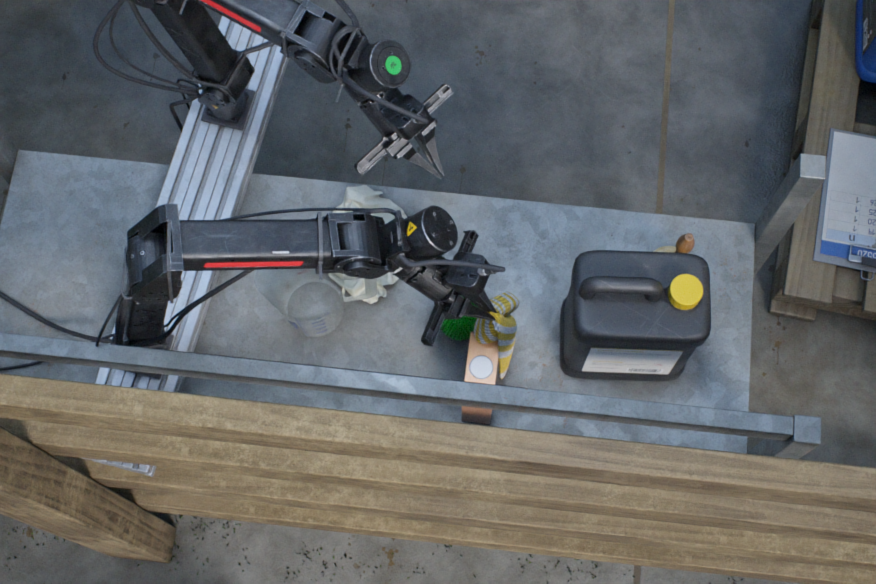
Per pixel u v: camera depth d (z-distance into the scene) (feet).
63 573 8.357
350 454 4.923
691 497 5.477
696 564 7.292
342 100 9.419
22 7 9.679
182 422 4.709
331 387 5.340
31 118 9.388
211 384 6.208
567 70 9.486
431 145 5.548
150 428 4.861
